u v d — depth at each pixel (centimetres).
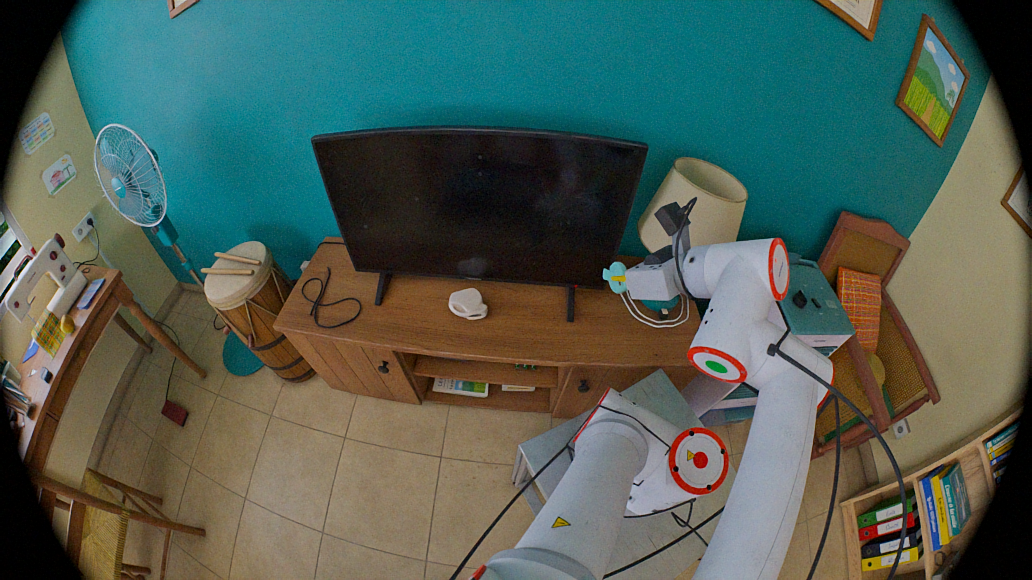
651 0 50.0
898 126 48.5
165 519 51.5
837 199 77.2
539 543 22.3
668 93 66.8
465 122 78.3
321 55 61.6
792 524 15.5
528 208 70.8
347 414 114.1
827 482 86.8
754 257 32.2
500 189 67.6
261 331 92.0
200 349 122.8
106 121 54.4
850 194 74.1
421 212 73.1
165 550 41.5
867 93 47.0
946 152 42.2
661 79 64.4
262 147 81.1
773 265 30.4
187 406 100.1
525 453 61.8
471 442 111.5
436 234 77.8
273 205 99.5
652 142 77.8
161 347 118.0
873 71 41.0
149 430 84.4
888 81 40.3
